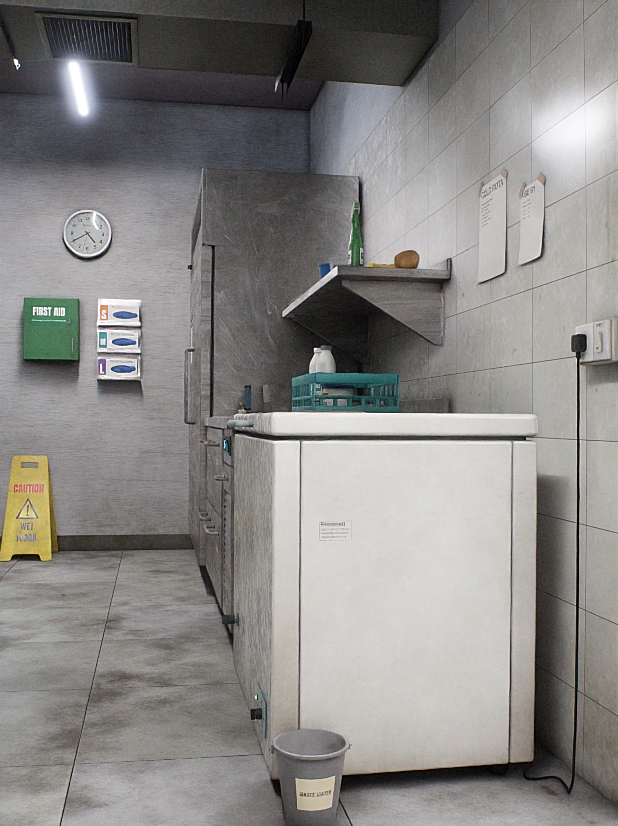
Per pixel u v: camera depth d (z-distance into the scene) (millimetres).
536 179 2298
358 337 4086
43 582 4397
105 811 1828
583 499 2034
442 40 3062
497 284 2562
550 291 2215
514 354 2437
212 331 4123
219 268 4120
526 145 2361
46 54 3237
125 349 5425
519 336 2404
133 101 5548
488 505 1973
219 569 3232
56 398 5443
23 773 2018
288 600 1891
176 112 5594
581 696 2026
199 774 2032
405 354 3502
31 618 3603
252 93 5437
